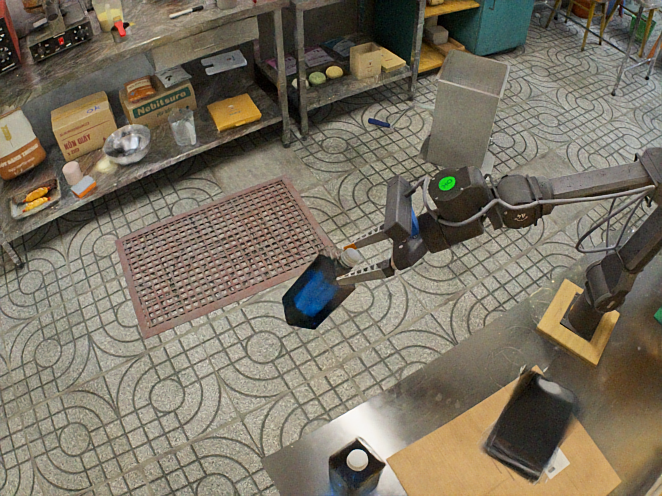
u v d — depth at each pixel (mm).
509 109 2707
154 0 1895
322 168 2391
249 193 2285
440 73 2036
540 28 3413
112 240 2134
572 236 2125
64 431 1582
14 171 2060
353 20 2844
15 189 2080
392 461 792
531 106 2736
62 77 1547
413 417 845
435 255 2067
